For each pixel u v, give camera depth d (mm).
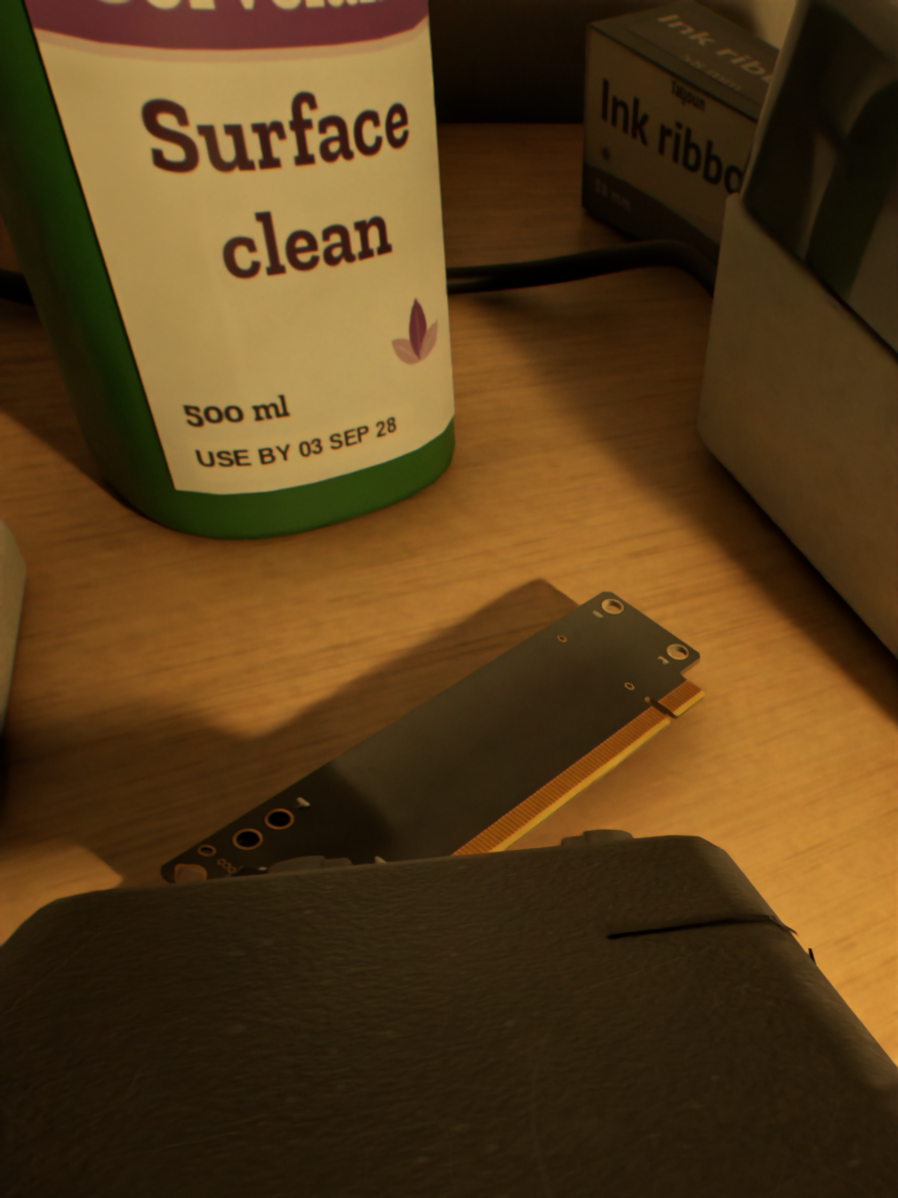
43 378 256
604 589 269
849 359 244
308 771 218
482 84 384
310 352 221
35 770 202
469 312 317
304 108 190
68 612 223
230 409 219
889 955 232
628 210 356
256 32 177
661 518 290
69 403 254
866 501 259
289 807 197
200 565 239
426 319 238
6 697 204
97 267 193
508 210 353
